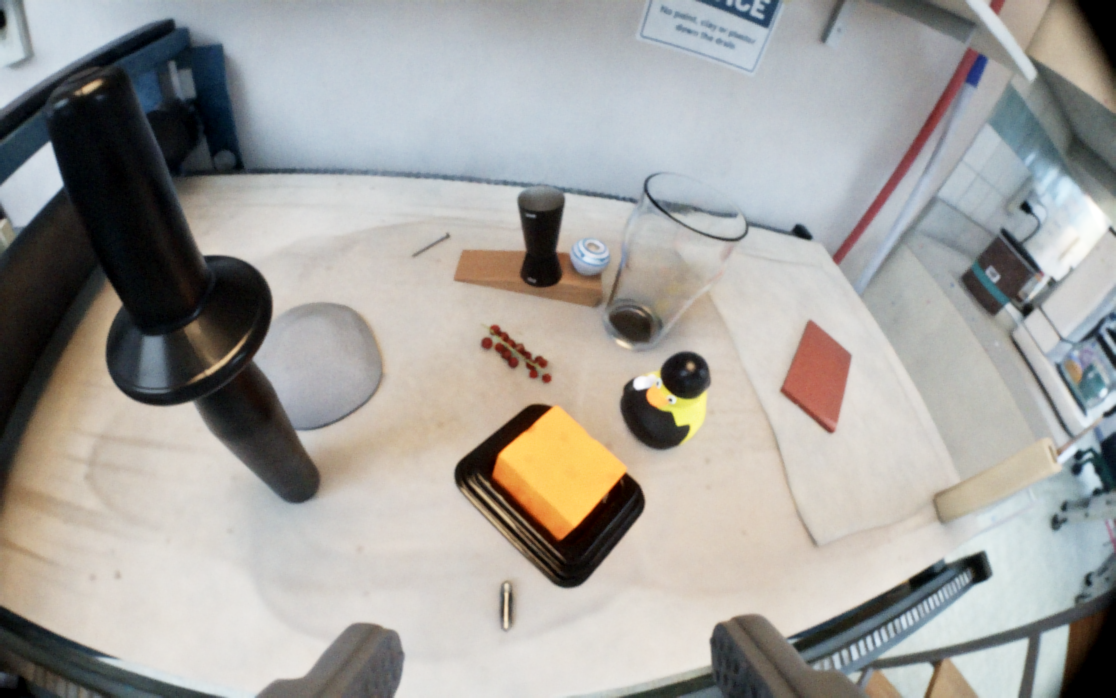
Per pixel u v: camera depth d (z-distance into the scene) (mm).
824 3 408
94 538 180
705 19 447
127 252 82
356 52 450
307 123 515
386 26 430
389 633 71
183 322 109
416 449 291
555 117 562
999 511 1374
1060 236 766
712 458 334
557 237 363
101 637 143
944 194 669
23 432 196
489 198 510
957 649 482
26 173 408
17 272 189
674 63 501
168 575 188
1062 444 393
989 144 549
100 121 59
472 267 415
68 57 308
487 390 335
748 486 322
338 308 336
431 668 201
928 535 312
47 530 166
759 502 313
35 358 210
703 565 273
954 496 315
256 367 163
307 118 509
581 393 351
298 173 516
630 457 321
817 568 280
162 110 366
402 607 222
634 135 592
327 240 409
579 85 525
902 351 784
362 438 287
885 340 517
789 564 280
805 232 680
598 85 526
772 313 482
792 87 522
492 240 457
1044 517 1394
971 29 233
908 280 768
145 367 102
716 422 359
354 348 311
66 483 193
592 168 635
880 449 376
